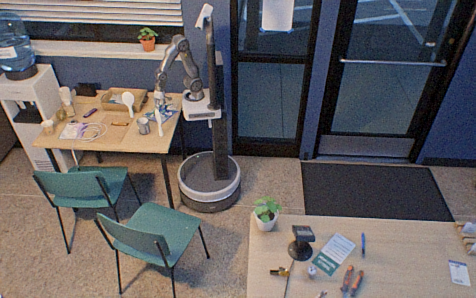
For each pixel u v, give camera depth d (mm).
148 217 2348
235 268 2588
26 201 3028
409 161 3453
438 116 3063
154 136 2519
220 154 2745
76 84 3038
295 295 1444
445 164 3403
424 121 3178
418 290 1466
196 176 2936
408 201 3070
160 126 2470
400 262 1562
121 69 2923
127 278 2519
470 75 2803
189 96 2499
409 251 1604
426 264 1556
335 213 2963
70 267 2577
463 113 3031
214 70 2212
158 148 2425
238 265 2606
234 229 2842
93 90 2904
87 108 2761
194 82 2374
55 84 2928
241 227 2857
